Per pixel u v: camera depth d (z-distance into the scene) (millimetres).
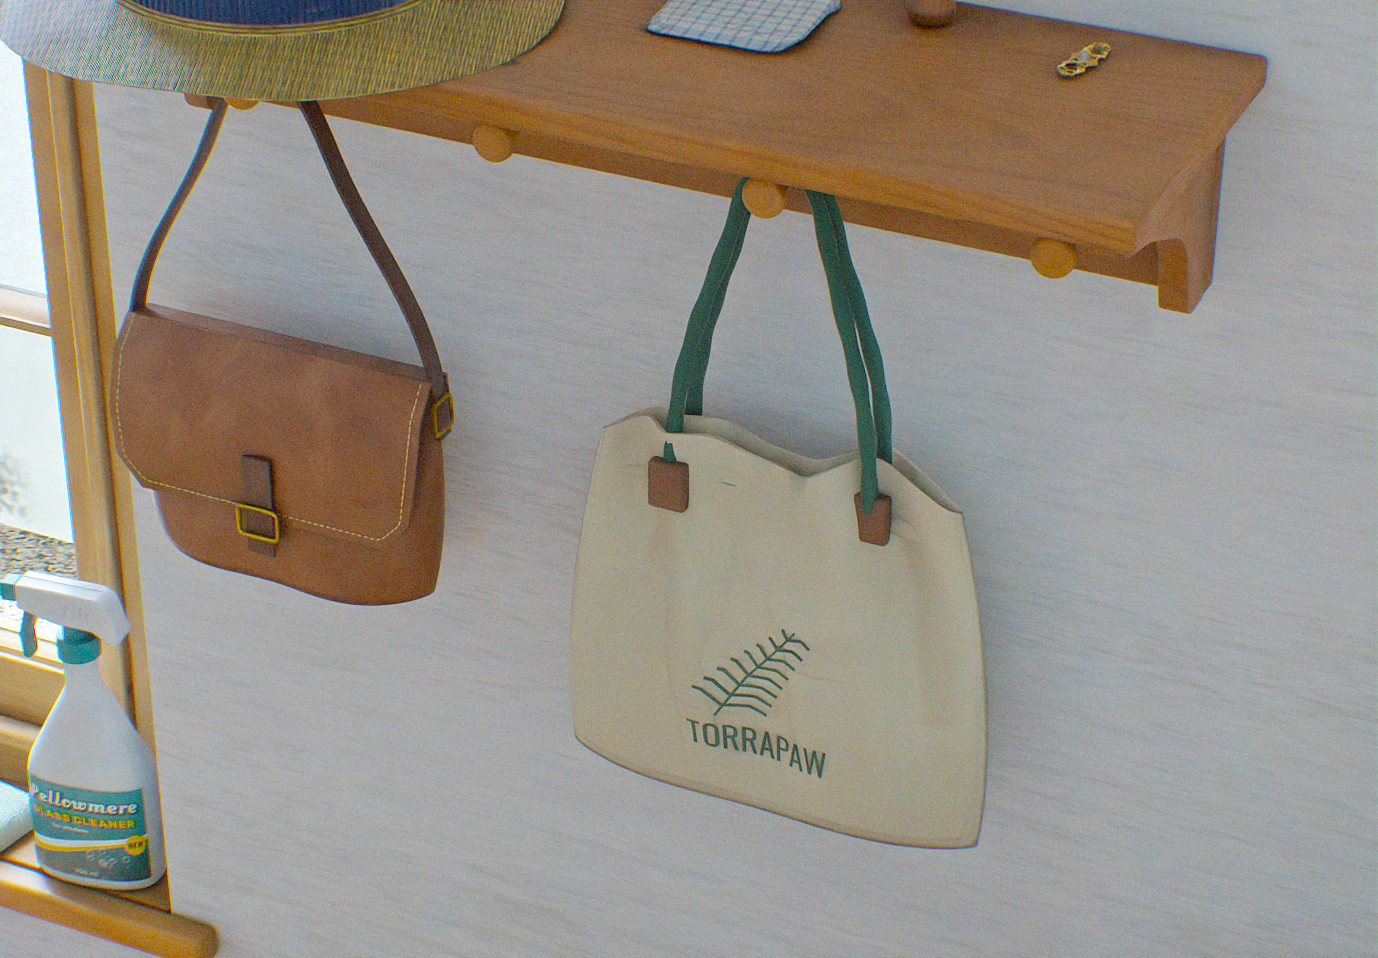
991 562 2099
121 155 2252
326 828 2476
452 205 2151
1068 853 2182
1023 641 2117
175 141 2226
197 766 2505
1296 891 2117
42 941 2681
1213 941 2165
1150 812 2138
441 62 1827
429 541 2200
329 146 2093
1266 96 1866
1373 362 1916
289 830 2494
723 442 2056
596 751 2222
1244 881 2131
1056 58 1846
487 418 2222
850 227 2027
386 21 1846
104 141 2253
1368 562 1980
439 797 2409
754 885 2316
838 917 2296
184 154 2228
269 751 2463
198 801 2522
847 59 1843
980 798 2106
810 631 2080
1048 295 1989
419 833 2436
